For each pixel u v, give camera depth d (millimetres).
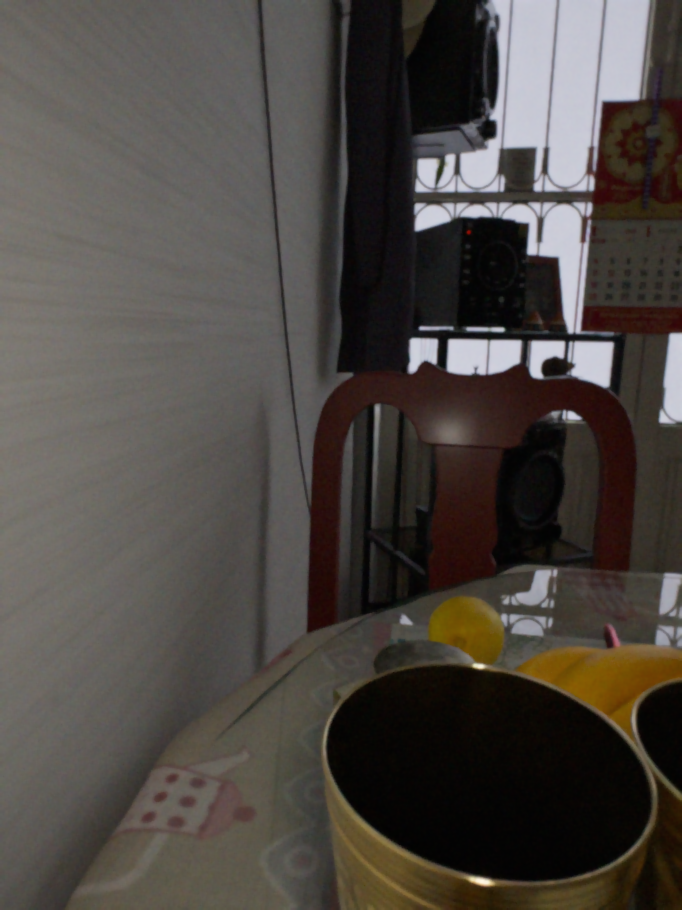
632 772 163
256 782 375
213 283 553
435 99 1576
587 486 2121
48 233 308
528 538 1638
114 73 364
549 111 1907
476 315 1456
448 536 791
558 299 1647
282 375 847
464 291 1433
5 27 270
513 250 1447
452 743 207
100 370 364
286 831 339
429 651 291
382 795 200
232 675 670
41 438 310
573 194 1936
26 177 289
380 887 138
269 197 734
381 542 1705
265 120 701
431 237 1534
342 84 1284
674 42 1818
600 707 320
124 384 394
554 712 192
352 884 148
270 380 780
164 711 485
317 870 315
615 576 703
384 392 793
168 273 454
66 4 314
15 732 300
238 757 395
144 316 418
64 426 329
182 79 464
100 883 300
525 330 1518
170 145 448
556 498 1656
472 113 1559
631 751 165
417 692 204
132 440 409
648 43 1841
